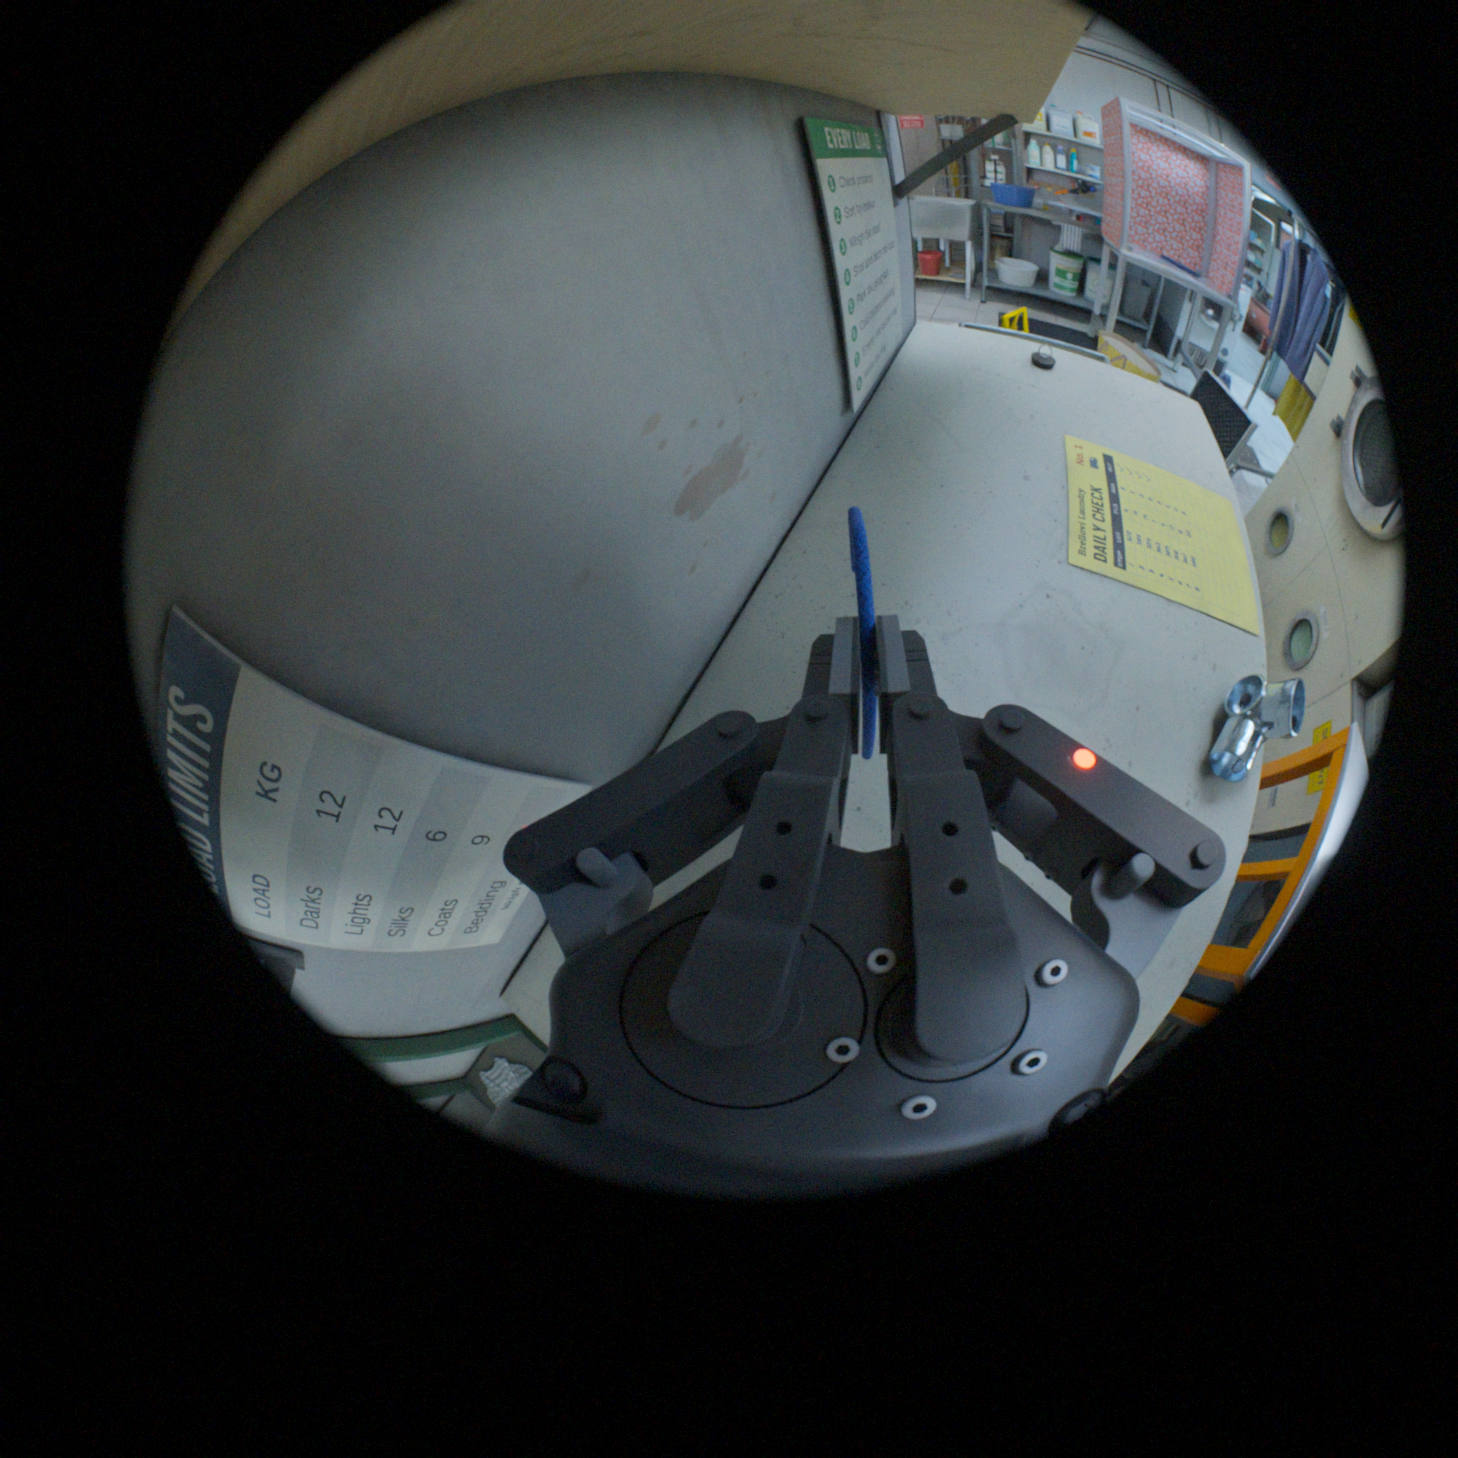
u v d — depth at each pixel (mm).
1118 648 237
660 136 114
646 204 135
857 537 116
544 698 189
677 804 61
